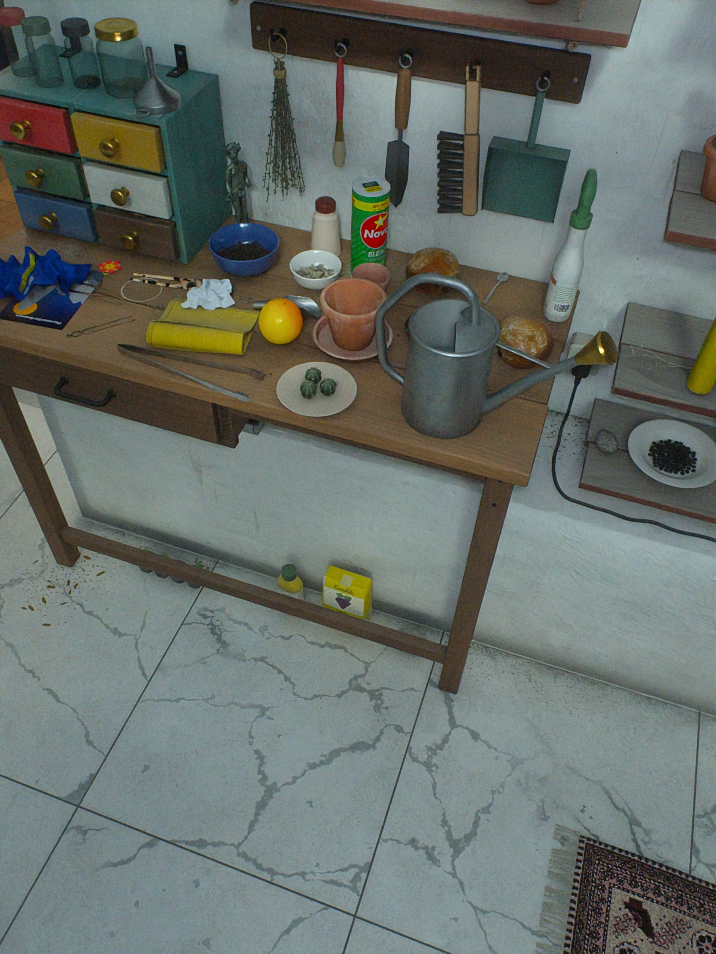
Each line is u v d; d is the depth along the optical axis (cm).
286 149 144.9
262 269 143.9
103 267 147.8
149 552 185.6
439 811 161.8
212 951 144.3
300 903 149.9
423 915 149.1
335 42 123.8
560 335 138.4
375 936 146.6
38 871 152.4
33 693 176.4
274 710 175.3
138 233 145.4
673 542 146.5
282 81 133.4
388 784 165.2
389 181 139.7
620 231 137.5
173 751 168.6
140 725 172.2
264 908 149.2
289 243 155.2
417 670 182.6
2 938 144.8
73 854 154.5
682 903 151.0
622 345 137.0
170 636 186.7
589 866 154.9
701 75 116.5
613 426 158.3
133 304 141.0
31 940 144.7
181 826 158.5
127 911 148.2
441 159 134.4
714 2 109.6
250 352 133.1
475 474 124.4
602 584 157.2
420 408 118.2
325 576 176.8
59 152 140.5
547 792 164.9
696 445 153.8
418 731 172.9
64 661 181.7
